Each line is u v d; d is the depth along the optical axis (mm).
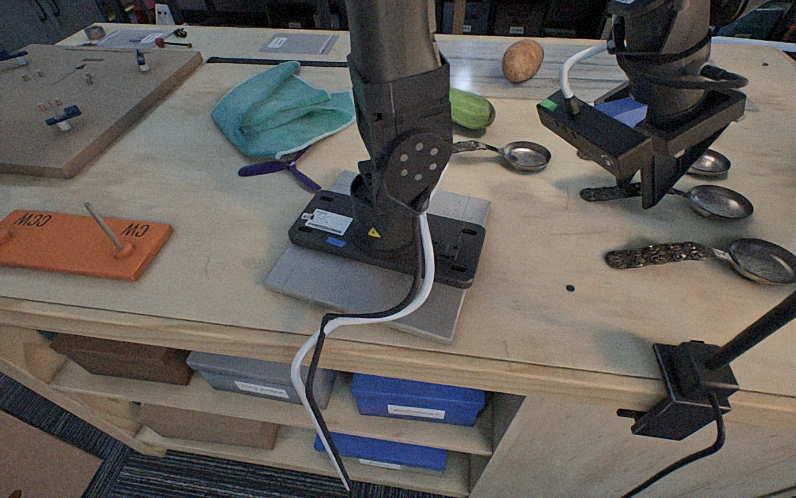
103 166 503
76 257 384
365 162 353
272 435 901
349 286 353
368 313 312
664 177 395
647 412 343
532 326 333
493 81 637
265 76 630
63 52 715
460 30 1993
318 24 2937
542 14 2566
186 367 694
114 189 470
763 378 299
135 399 693
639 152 309
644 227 410
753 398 289
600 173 473
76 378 716
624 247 392
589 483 666
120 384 707
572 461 597
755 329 236
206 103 611
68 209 447
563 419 488
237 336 333
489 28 2664
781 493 555
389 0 218
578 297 352
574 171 477
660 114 347
